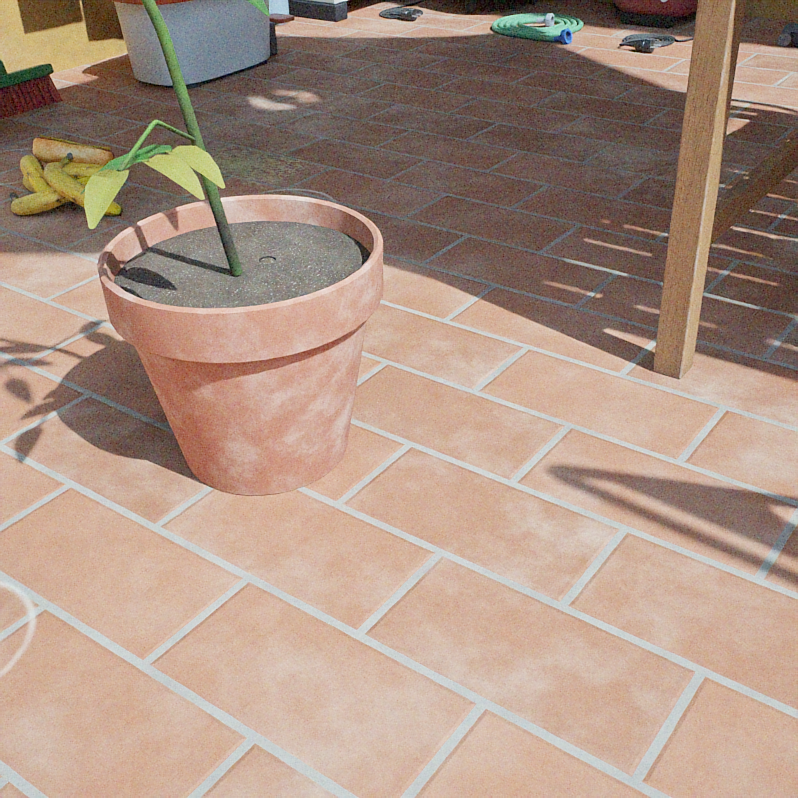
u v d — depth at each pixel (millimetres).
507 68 2625
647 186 1885
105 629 958
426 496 1114
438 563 1020
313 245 1130
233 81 2601
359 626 950
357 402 1282
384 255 1661
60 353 1415
